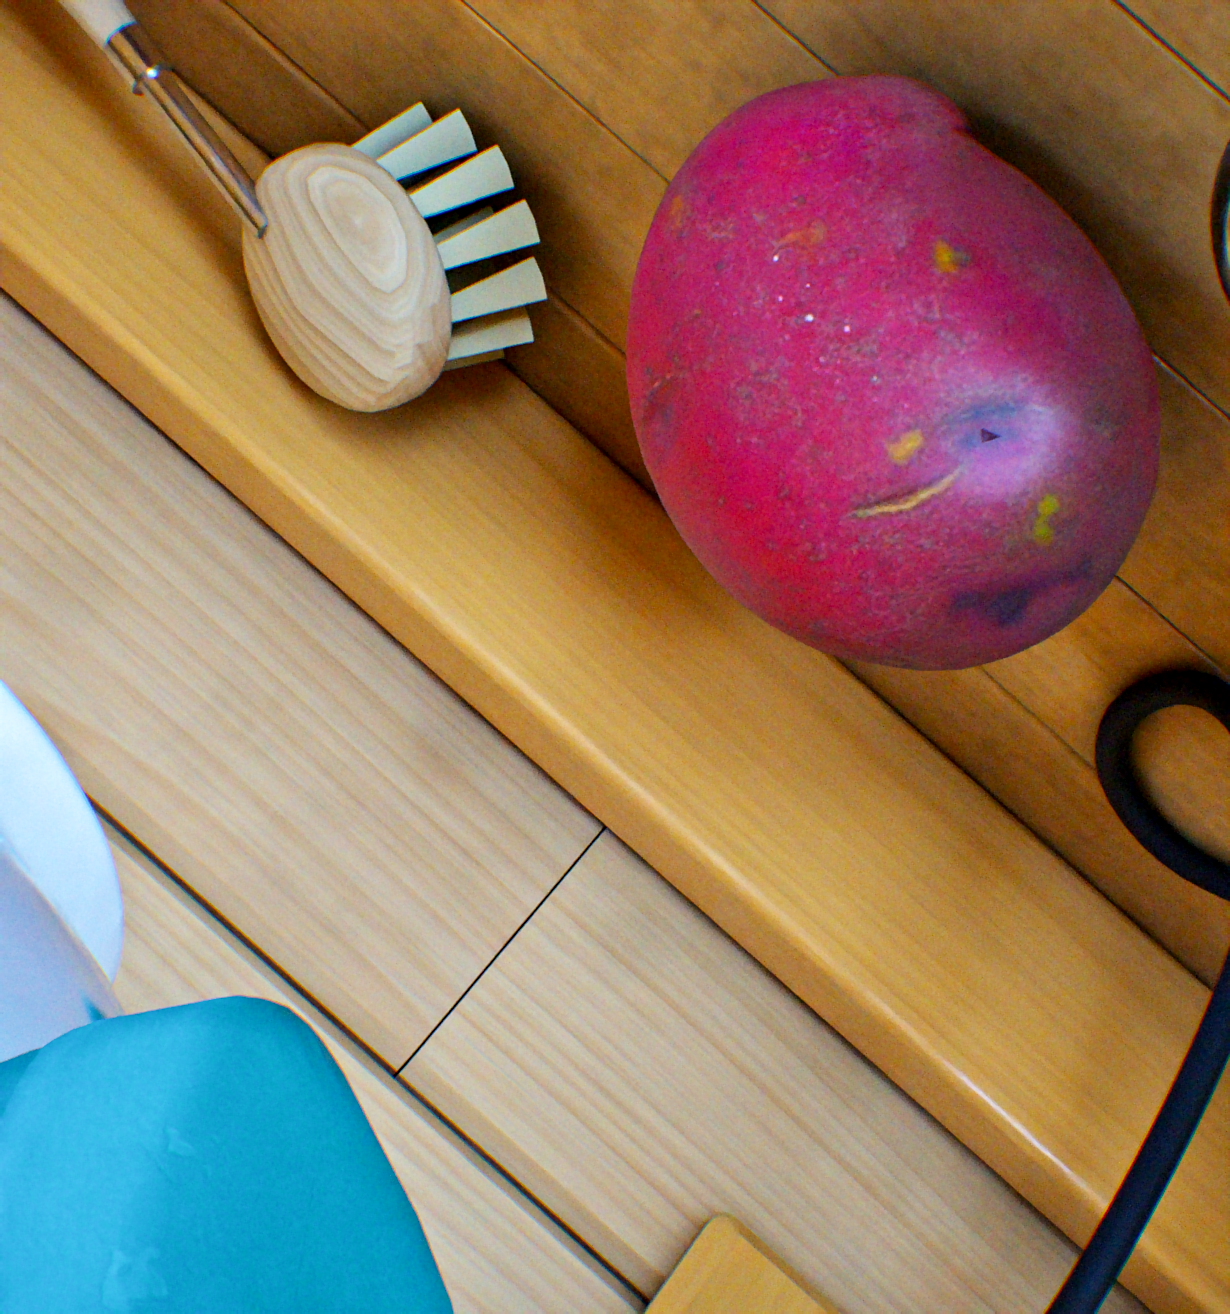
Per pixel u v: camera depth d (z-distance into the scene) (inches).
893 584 12.01
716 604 16.80
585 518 16.72
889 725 16.89
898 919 16.19
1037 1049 16.14
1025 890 16.68
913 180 11.87
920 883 16.39
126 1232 2.65
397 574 15.97
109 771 15.45
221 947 15.21
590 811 16.63
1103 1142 16.00
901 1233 16.08
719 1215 15.39
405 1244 3.34
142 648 15.92
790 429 11.78
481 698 16.25
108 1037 2.95
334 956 15.45
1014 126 12.80
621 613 16.47
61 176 16.38
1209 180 12.25
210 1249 2.71
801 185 11.92
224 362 16.19
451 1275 14.81
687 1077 16.01
